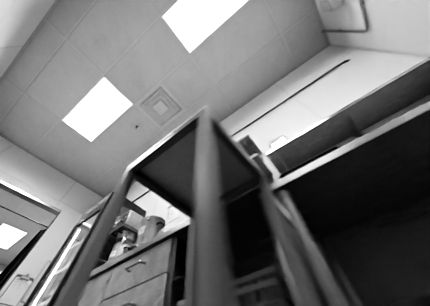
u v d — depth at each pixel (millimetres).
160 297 855
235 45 2630
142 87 2886
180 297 893
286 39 2618
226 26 2502
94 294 1184
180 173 875
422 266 813
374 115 1367
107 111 3063
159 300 847
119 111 3072
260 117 2484
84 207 3675
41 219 4445
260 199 899
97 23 2419
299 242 1031
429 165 823
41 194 3212
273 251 804
